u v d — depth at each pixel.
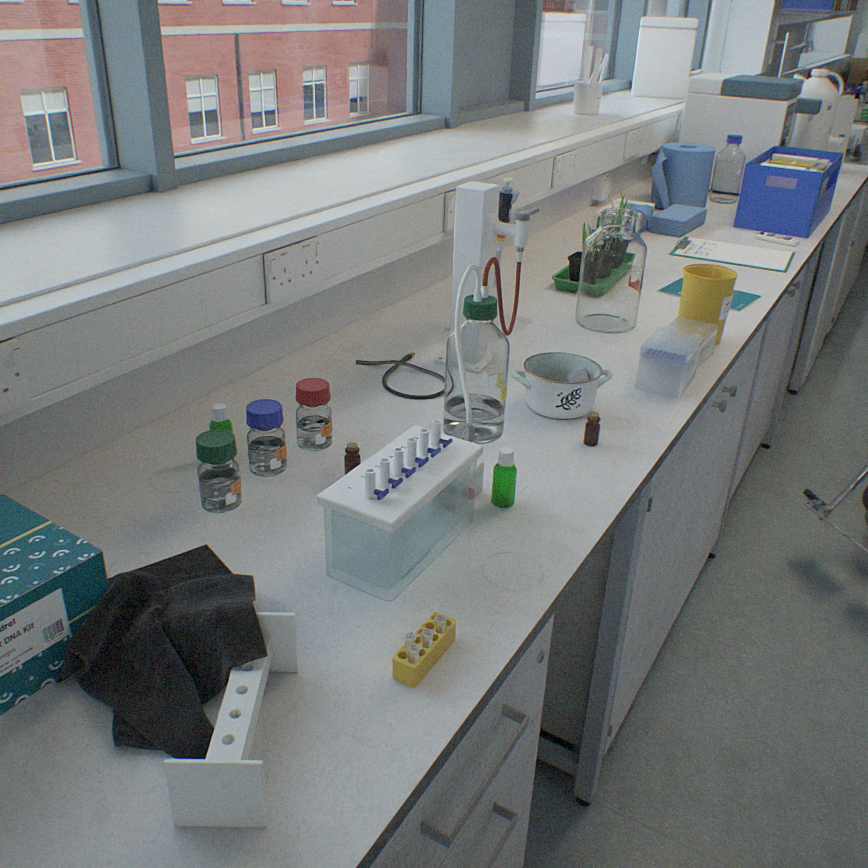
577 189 2.778
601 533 1.145
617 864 1.694
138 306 1.234
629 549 1.497
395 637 0.949
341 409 1.456
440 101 2.613
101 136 1.697
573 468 1.299
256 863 0.700
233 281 1.393
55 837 0.716
